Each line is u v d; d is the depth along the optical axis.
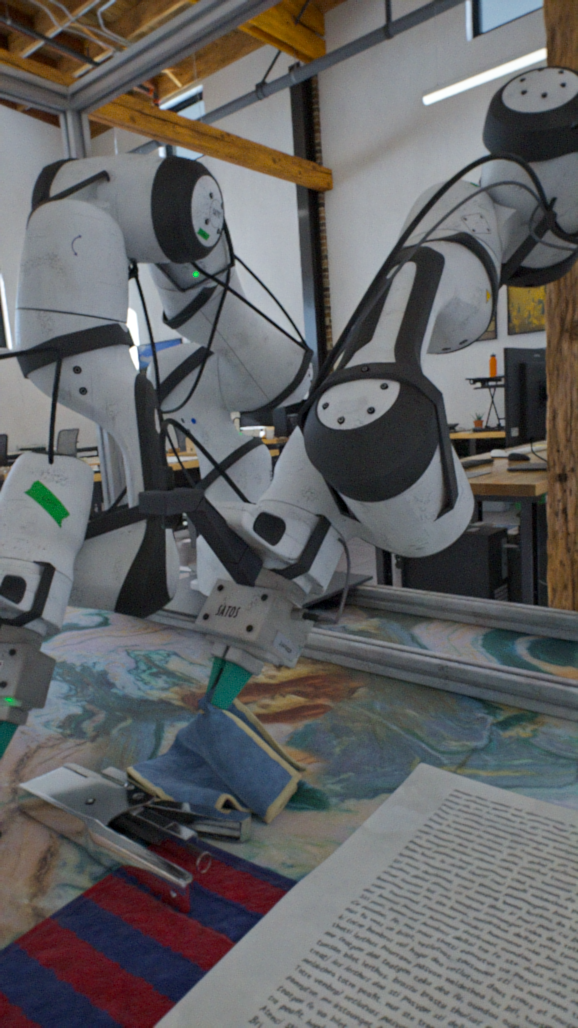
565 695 0.657
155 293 9.672
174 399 1.024
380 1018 0.352
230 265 0.864
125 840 0.480
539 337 6.342
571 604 1.880
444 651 0.861
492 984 0.367
